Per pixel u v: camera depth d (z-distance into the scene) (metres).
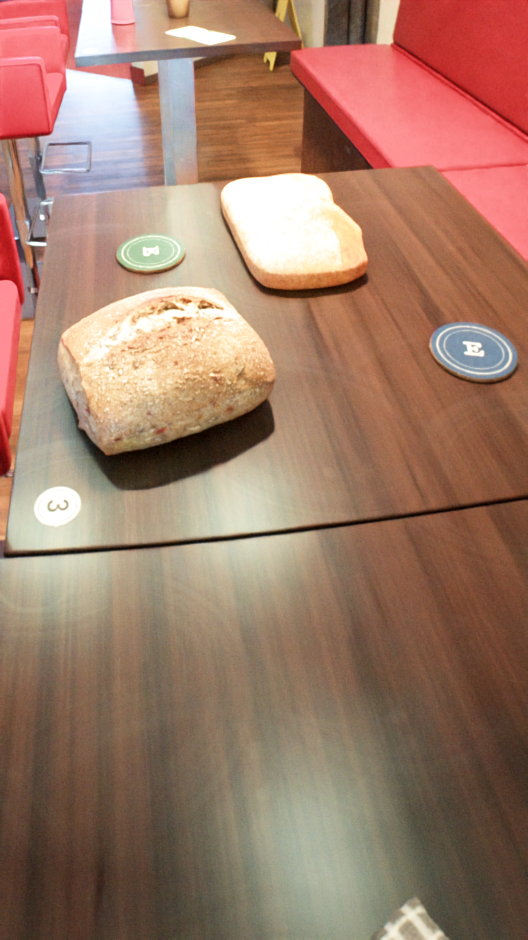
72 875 0.340
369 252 0.876
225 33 1.944
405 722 0.393
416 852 0.339
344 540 0.513
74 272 0.884
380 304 0.777
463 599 0.459
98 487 0.579
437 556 0.492
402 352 0.702
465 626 0.442
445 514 0.524
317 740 0.389
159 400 0.578
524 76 1.979
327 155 2.821
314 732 0.393
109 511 0.555
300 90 4.594
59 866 0.344
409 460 0.576
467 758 0.373
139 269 0.870
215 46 1.834
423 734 0.386
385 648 0.434
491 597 0.458
